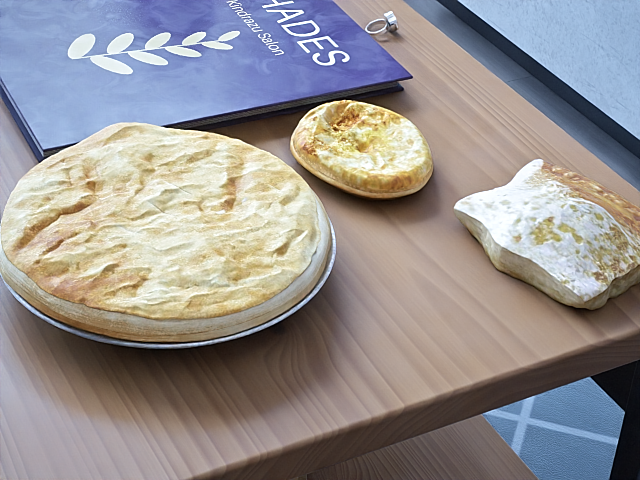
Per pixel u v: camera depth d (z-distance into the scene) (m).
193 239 0.850
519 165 1.032
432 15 2.215
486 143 1.055
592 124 1.959
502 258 0.915
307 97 1.060
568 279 0.886
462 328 0.872
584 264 0.895
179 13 1.163
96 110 1.028
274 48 1.121
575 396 1.479
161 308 0.801
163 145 0.937
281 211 0.883
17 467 0.756
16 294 0.833
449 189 1.001
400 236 0.950
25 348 0.836
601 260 0.899
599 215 0.924
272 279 0.831
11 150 1.015
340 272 0.914
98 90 1.052
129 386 0.813
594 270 0.893
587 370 0.874
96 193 0.895
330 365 0.837
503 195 0.955
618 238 0.915
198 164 0.924
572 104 1.995
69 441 0.774
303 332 0.861
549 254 0.902
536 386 0.858
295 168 1.014
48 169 0.909
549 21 1.889
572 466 1.393
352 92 1.098
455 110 1.094
